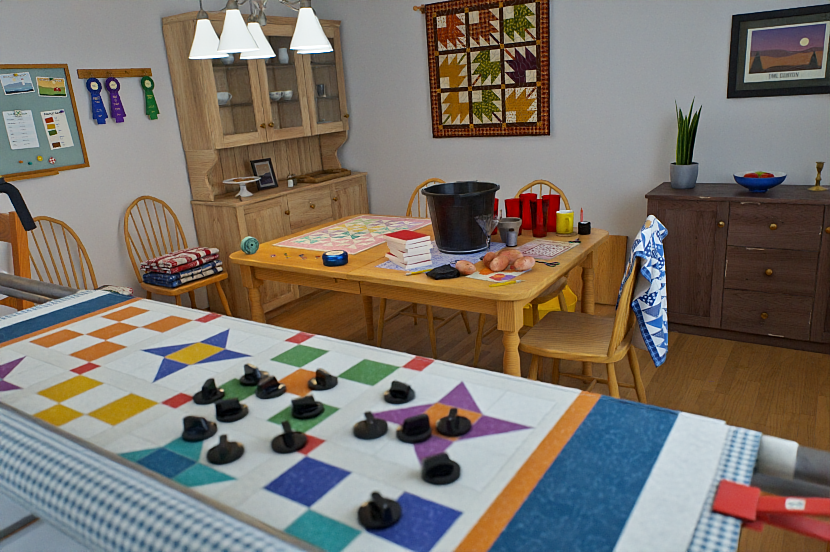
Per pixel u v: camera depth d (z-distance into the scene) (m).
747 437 0.796
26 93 3.236
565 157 4.055
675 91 3.585
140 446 0.876
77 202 3.521
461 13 4.130
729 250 3.254
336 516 0.701
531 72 3.979
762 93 3.330
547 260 2.446
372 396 0.970
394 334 3.839
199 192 4.064
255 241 2.889
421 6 4.288
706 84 3.487
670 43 3.531
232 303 4.180
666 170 3.731
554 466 0.761
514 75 4.046
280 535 0.624
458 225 2.557
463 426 0.851
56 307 1.541
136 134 3.774
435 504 0.708
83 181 3.537
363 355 1.124
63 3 3.349
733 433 0.807
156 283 3.625
